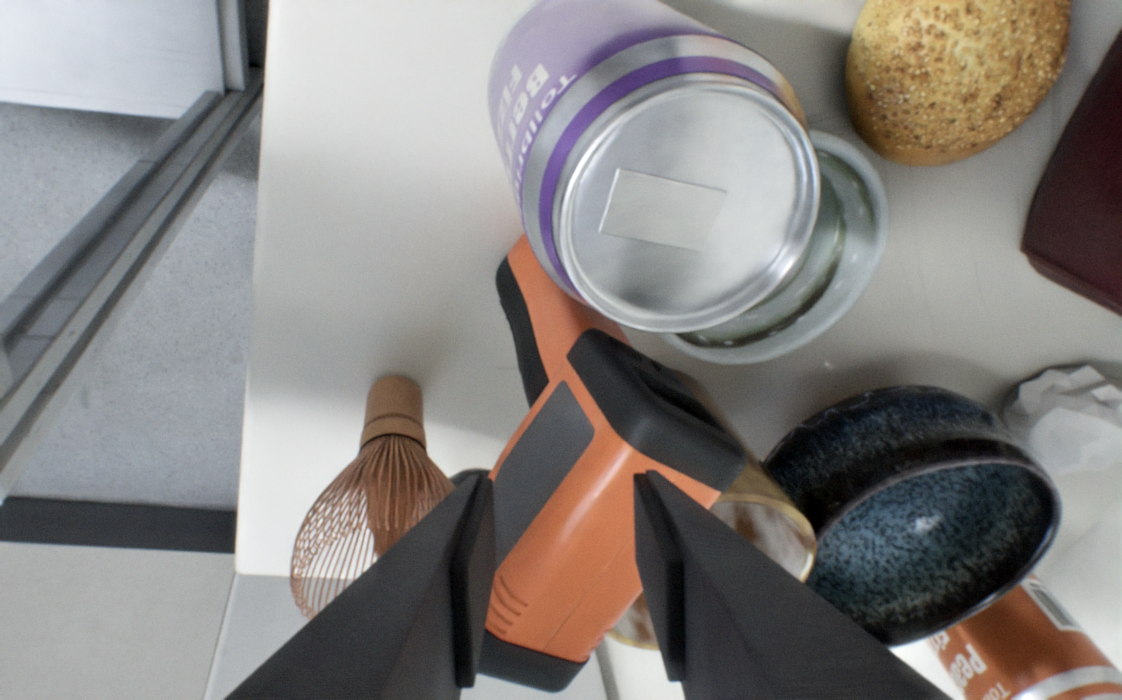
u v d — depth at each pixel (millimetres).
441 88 233
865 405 290
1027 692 319
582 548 158
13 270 988
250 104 822
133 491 1231
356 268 263
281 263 258
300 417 296
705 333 285
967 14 212
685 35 140
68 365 383
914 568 351
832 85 253
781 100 140
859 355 326
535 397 197
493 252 268
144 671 951
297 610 1019
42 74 730
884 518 362
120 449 1179
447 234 261
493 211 259
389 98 232
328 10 215
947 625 326
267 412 292
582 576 161
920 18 216
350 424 302
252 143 944
